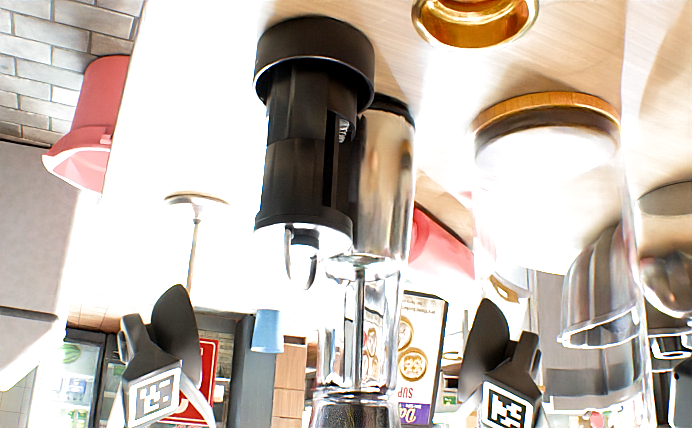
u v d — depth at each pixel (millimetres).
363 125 356
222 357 4613
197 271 3511
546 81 343
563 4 282
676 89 339
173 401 192
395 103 373
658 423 3599
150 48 332
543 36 306
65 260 1989
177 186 511
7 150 2035
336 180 287
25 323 1870
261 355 4421
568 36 304
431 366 3077
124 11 1411
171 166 475
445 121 392
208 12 303
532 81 344
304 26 300
